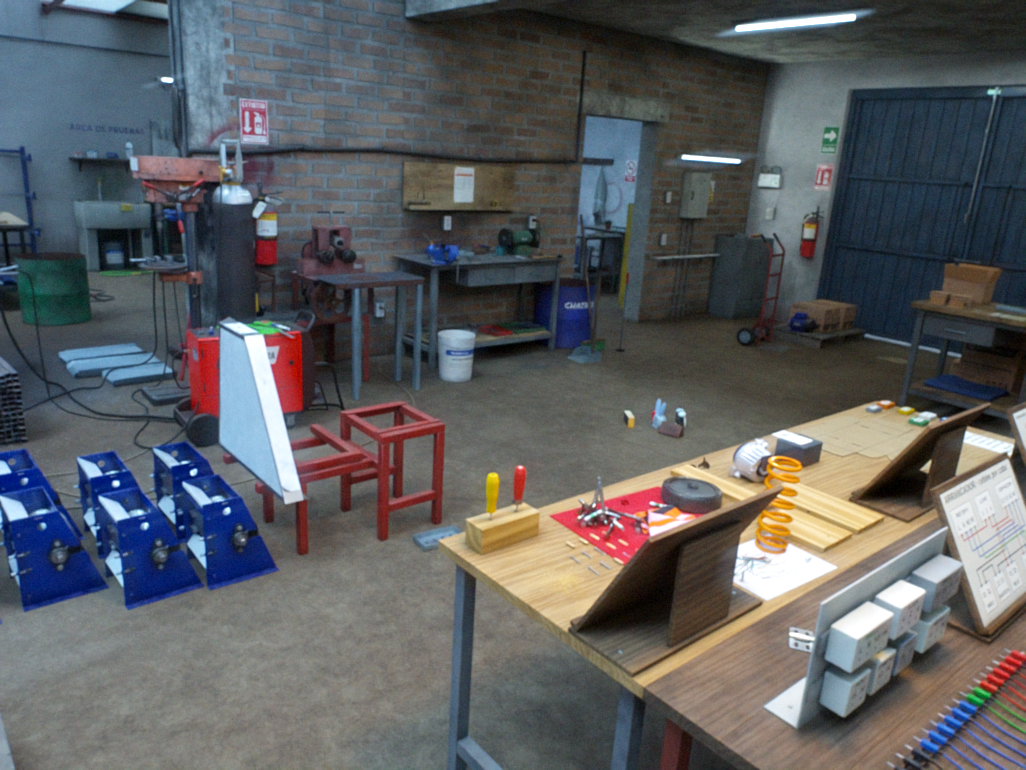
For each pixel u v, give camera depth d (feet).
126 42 32.535
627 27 24.117
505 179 23.199
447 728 7.941
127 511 10.193
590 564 6.263
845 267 29.429
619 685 8.764
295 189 19.227
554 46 23.203
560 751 7.729
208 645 9.001
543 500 13.395
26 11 30.111
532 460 15.140
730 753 4.369
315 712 8.047
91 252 32.178
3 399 14.177
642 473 14.846
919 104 26.609
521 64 22.605
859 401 20.594
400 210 21.279
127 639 9.016
